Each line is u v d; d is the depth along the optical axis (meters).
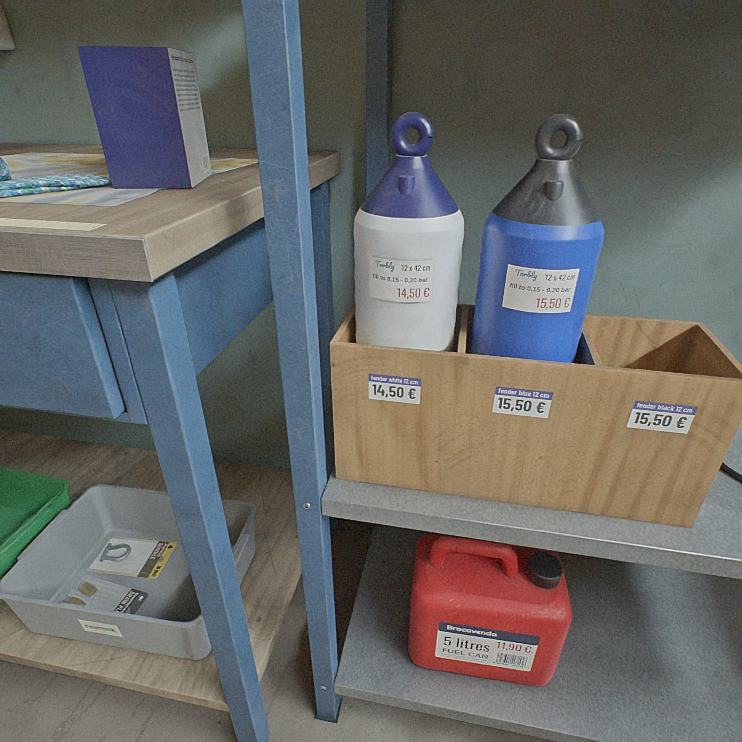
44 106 0.945
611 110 0.773
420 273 0.506
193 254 0.442
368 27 0.744
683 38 0.714
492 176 0.854
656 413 0.514
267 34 0.378
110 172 0.530
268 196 0.440
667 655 0.881
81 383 0.468
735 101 0.738
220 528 0.598
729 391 0.488
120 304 0.432
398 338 0.545
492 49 0.764
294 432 0.572
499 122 0.811
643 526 0.581
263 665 0.836
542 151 0.476
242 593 0.946
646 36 0.721
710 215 0.819
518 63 0.767
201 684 0.802
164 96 0.499
